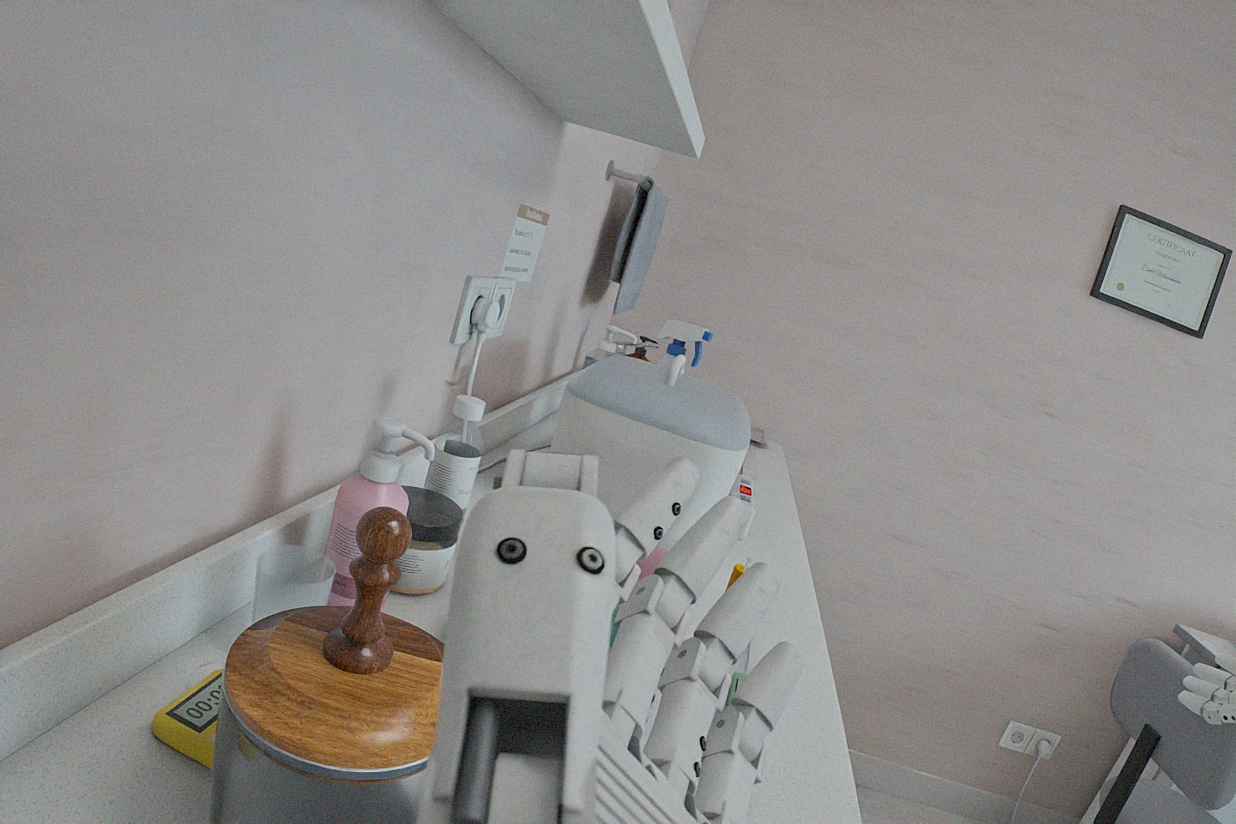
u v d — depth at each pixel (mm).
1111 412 1733
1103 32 1597
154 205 362
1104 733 1854
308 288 539
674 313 1892
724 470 863
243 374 494
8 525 324
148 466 423
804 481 1899
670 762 155
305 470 625
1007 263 1729
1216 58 1550
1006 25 1639
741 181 1813
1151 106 1603
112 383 373
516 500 89
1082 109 1637
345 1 455
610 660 167
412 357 775
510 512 87
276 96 427
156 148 349
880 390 1831
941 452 1826
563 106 871
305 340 559
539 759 72
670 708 171
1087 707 1852
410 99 586
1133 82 1602
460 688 72
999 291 1742
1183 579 1756
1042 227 1700
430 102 621
